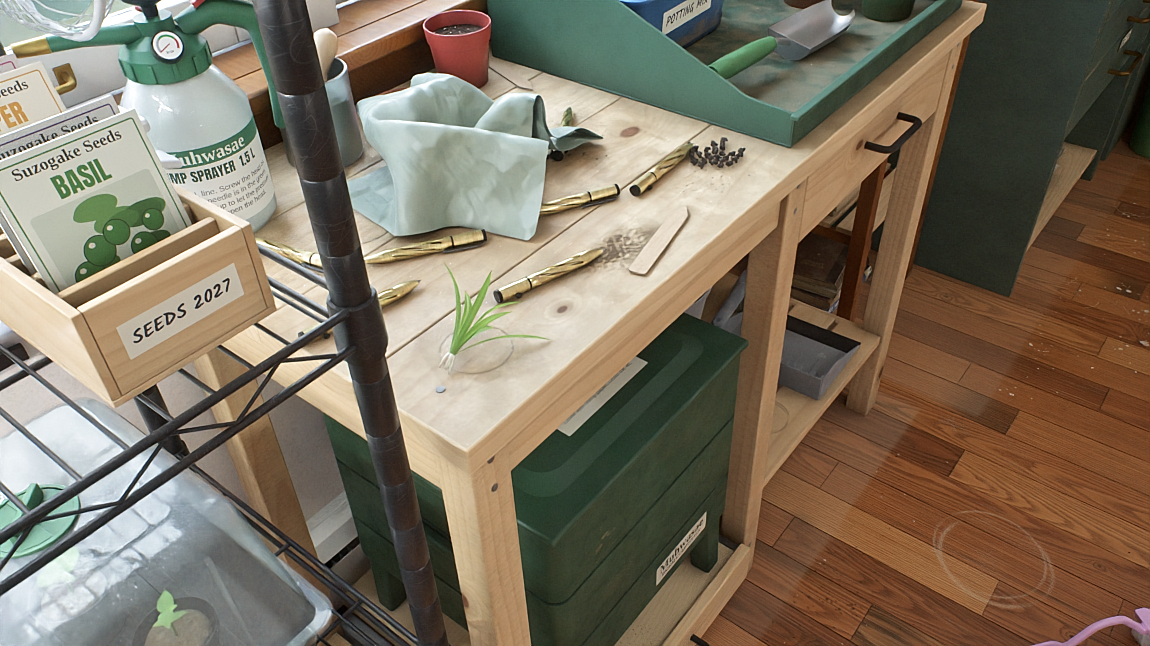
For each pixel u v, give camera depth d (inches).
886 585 59.06
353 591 34.04
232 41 42.83
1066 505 63.62
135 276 19.47
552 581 37.66
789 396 61.26
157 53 30.89
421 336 30.81
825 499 64.60
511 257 34.22
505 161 34.55
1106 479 65.31
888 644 55.86
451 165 34.84
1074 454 67.19
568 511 36.60
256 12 17.33
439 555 43.57
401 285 32.21
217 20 32.66
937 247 83.41
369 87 45.65
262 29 17.50
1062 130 71.46
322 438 53.51
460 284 33.01
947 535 61.93
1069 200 93.49
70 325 17.82
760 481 54.39
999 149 75.26
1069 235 88.71
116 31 31.29
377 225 36.25
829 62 46.32
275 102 35.45
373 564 51.32
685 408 41.12
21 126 21.69
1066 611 57.31
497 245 34.87
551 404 31.55
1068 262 85.35
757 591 58.97
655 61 42.06
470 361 29.73
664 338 44.23
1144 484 64.88
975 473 66.05
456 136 34.23
